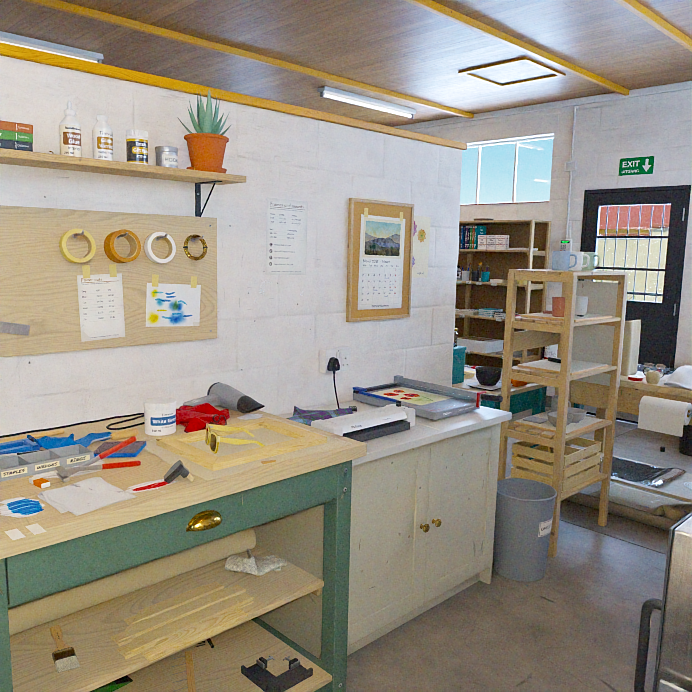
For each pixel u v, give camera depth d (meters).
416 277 3.218
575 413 3.378
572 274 3.031
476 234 6.547
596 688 2.251
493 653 2.440
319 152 2.706
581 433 3.287
